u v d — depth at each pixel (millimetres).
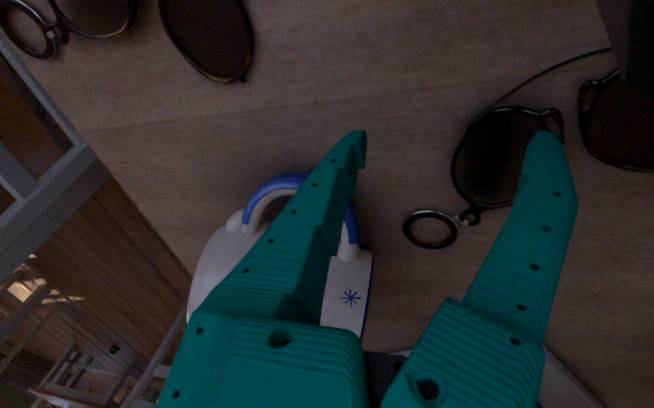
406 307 283
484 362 60
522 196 89
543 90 151
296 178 201
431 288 259
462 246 223
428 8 142
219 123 209
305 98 183
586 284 217
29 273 2589
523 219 86
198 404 72
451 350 62
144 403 1735
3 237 610
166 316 2448
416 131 179
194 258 319
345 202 116
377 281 270
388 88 168
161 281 2110
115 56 196
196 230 288
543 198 88
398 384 60
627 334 237
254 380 65
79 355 3718
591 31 133
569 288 223
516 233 84
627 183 168
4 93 687
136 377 3225
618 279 208
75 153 746
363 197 218
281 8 156
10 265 863
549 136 100
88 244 2045
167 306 2332
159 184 261
